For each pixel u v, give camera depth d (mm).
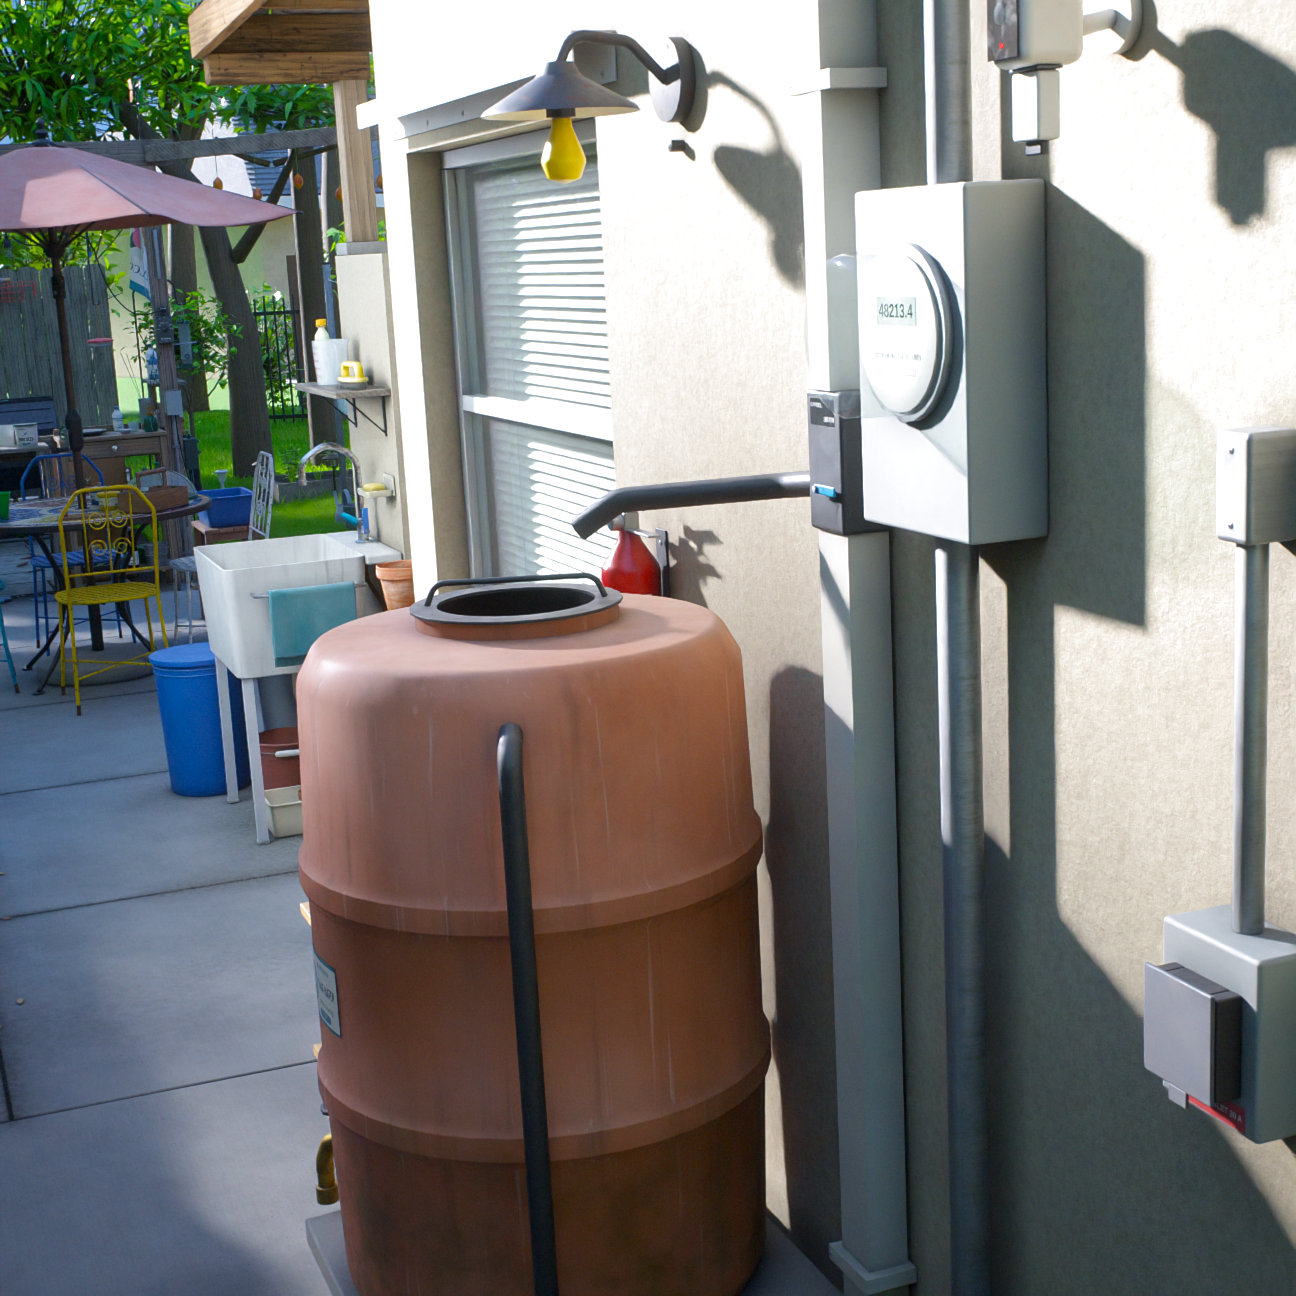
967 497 1876
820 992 2550
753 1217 2518
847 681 2236
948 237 1850
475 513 4071
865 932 2289
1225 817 1710
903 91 2073
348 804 2307
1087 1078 1971
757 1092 2505
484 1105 2301
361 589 6026
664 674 2282
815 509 2240
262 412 15146
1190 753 1746
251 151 10579
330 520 12747
